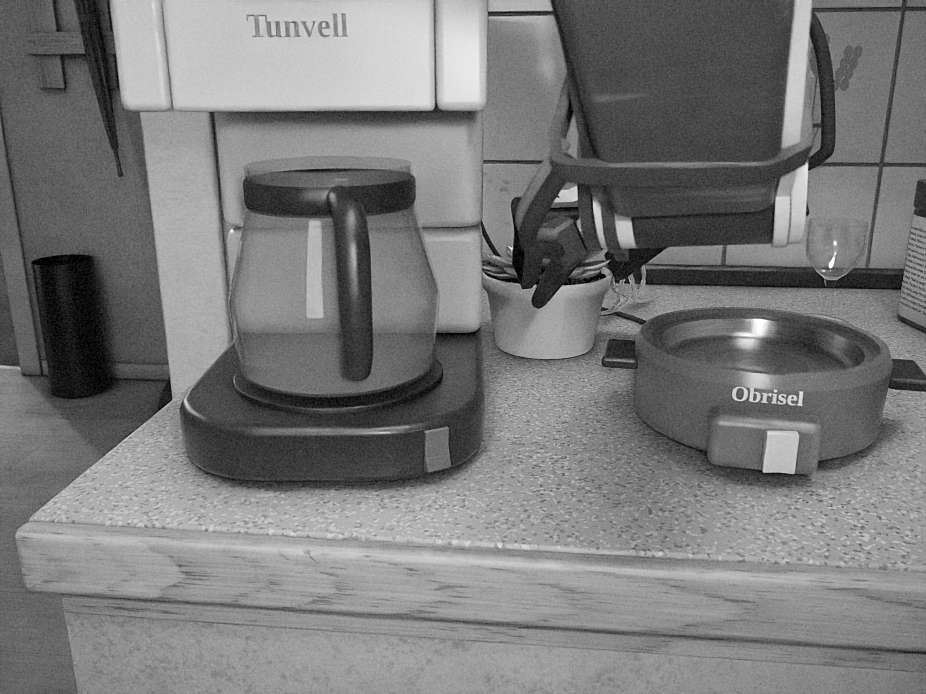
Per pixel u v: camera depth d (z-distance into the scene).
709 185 0.277
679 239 0.334
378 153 0.584
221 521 0.448
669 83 0.235
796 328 0.593
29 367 3.264
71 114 2.961
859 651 0.428
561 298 0.673
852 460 0.516
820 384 0.476
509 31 0.898
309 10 0.412
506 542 0.427
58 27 2.876
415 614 0.426
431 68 0.420
